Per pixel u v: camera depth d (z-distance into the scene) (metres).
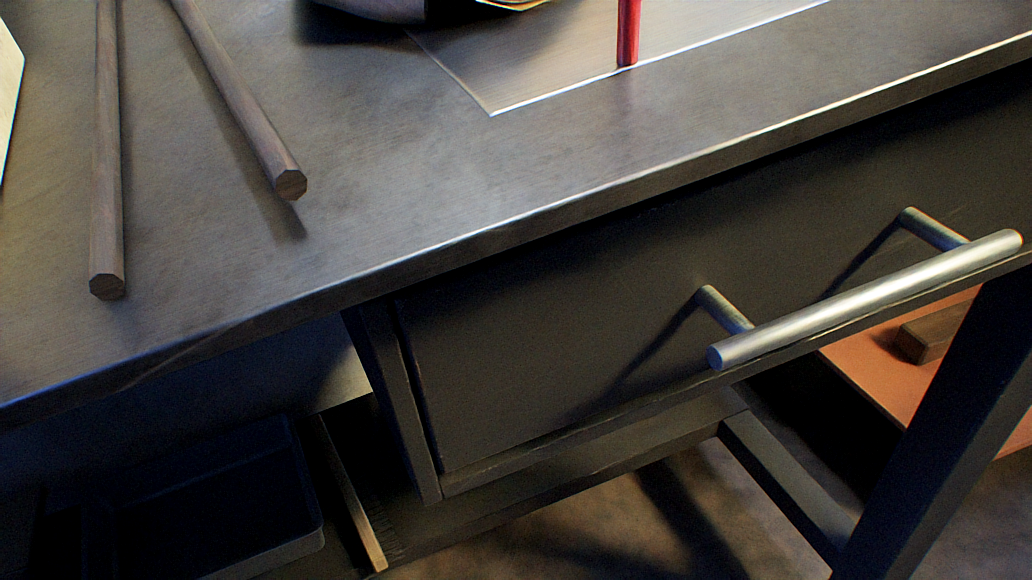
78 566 0.945
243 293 0.199
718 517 1.012
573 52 0.263
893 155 0.310
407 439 0.332
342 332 1.101
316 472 0.981
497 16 0.298
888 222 0.340
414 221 0.208
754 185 0.294
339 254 0.204
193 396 1.088
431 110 0.253
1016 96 0.311
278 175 0.200
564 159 0.216
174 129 0.280
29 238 0.242
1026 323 0.473
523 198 0.206
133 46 0.353
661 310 0.327
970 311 0.509
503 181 0.214
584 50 0.262
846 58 0.227
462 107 0.250
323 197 0.226
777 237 0.320
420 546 0.886
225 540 0.927
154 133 0.280
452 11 0.310
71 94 0.324
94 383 0.190
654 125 0.221
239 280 0.204
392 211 0.214
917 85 0.217
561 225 0.207
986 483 0.976
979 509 0.954
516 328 0.304
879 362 0.943
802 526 0.835
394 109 0.258
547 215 0.203
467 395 0.322
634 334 0.332
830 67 0.225
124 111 0.300
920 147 0.312
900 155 0.311
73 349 0.196
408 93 0.265
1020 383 0.511
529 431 0.356
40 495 1.024
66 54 0.362
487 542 1.051
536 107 0.241
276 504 0.952
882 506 0.678
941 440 0.579
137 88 0.315
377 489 0.944
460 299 0.282
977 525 0.940
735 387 1.161
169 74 0.320
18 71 0.344
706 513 1.020
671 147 0.211
